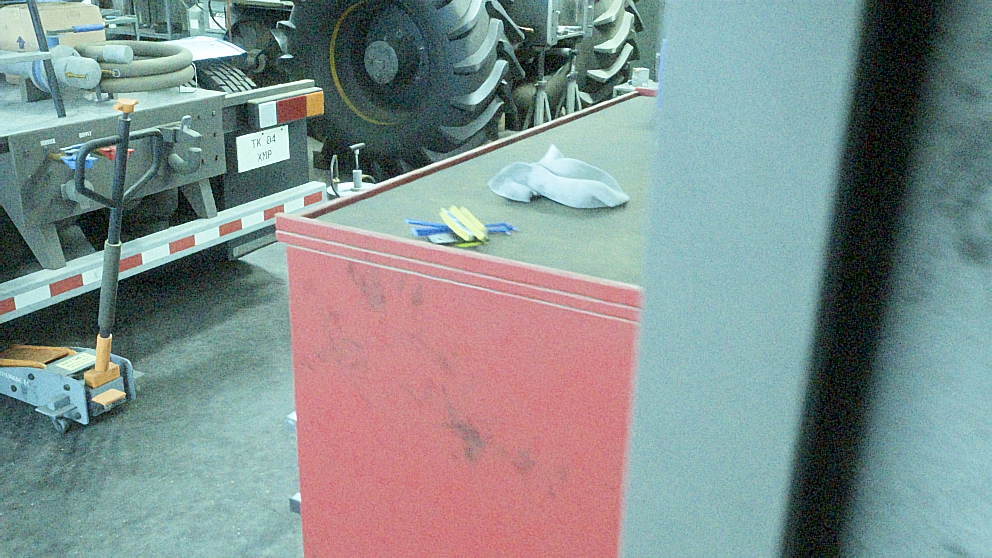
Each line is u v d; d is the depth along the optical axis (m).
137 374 3.774
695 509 0.641
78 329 4.403
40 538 2.938
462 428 1.323
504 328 1.237
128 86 3.867
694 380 0.612
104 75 3.859
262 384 3.931
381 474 1.427
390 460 1.409
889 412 0.656
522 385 1.251
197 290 4.889
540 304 1.199
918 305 0.626
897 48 0.586
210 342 4.303
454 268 1.251
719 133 0.557
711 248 0.580
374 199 1.530
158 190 3.929
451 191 1.585
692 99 0.559
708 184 0.569
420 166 6.668
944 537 0.664
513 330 1.231
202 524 3.024
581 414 1.219
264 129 4.435
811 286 0.557
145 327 4.441
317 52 6.792
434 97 6.385
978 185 0.587
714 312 0.592
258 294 4.857
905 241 0.618
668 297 0.604
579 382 1.206
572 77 7.737
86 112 3.694
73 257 5.309
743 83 0.541
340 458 1.460
